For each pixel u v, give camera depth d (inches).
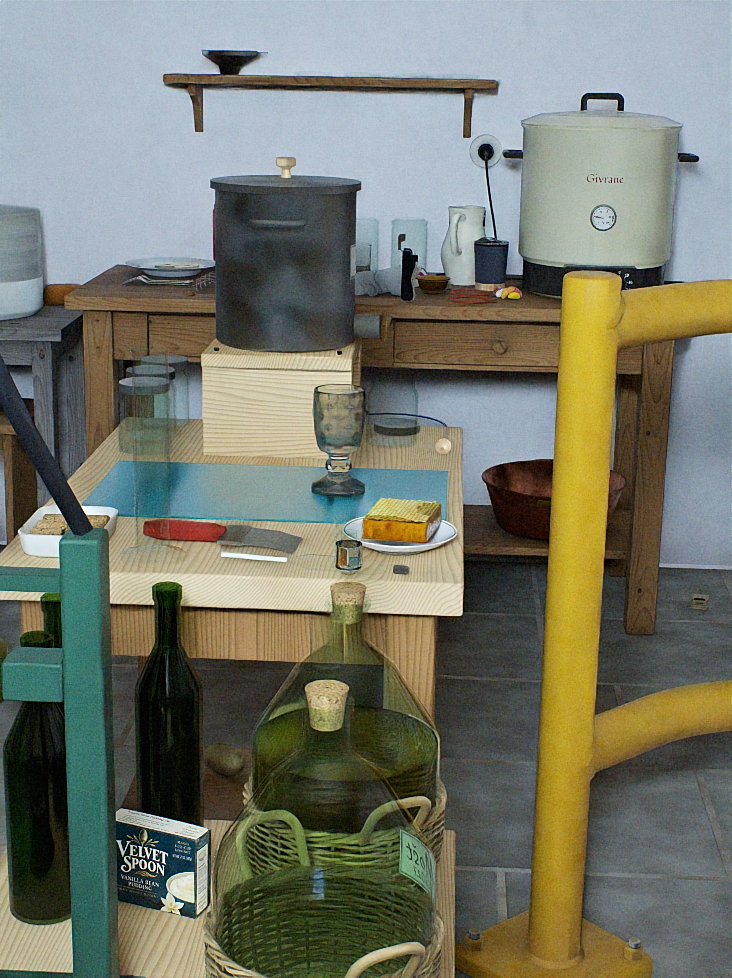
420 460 93.30
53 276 170.78
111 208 168.54
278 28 162.81
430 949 55.07
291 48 163.25
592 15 160.73
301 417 92.64
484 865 109.90
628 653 149.51
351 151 165.58
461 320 147.76
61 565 52.01
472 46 162.18
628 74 162.01
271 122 165.28
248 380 92.25
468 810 117.84
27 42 164.60
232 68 160.19
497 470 165.51
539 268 151.75
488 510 168.01
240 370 92.12
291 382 92.13
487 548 155.82
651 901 105.58
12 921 64.27
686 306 89.39
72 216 168.99
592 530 88.23
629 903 105.28
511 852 111.76
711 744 130.00
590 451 86.90
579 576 88.83
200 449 94.92
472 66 162.68
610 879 108.30
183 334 149.60
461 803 118.92
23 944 62.64
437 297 150.75
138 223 168.79
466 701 137.72
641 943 100.57
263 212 90.07
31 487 165.62
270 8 162.35
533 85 162.82
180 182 167.42
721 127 162.83
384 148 165.31
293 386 92.19
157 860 64.64
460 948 97.14
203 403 92.76
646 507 150.95
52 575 52.52
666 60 161.45
